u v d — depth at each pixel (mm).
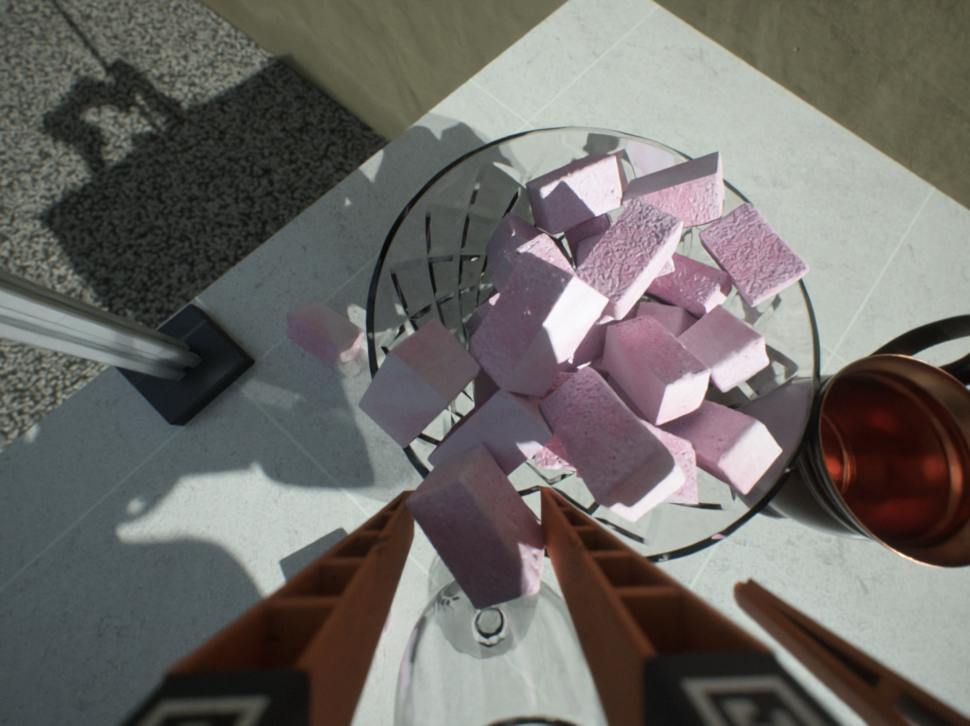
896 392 210
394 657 217
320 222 289
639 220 148
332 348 233
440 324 127
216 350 246
